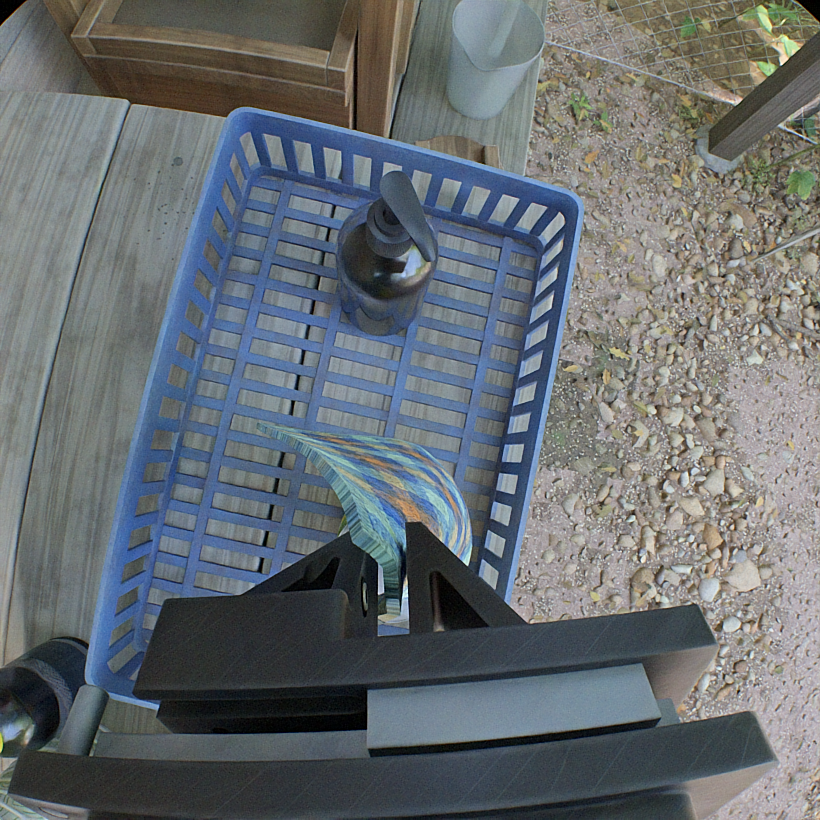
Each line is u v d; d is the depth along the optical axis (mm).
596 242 1388
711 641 67
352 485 133
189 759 66
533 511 1319
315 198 422
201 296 366
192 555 393
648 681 66
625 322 1367
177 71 466
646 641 68
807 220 1505
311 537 405
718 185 1467
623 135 1425
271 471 404
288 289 415
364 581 103
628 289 1391
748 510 1400
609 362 1369
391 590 117
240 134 352
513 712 64
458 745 63
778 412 1424
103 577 304
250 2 466
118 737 69
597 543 1336
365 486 153
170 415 401
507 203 445
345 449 221
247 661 70
